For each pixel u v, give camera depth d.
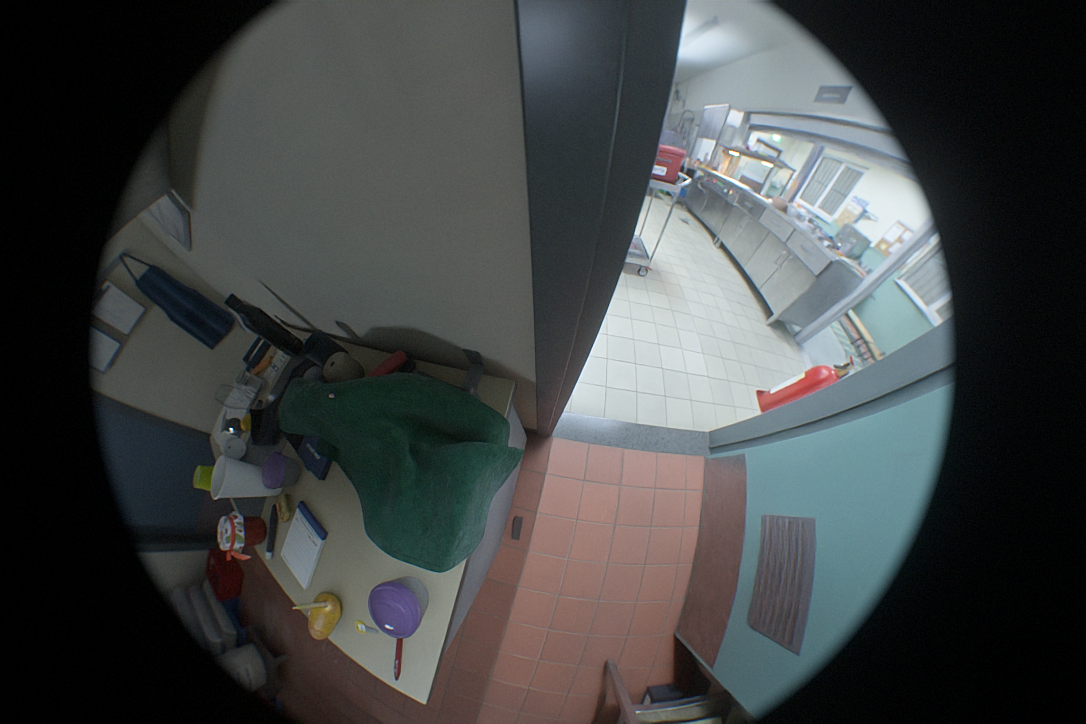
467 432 0.273
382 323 0.326
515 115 0.068
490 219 0.130
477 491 0.228
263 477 0.186
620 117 0.056
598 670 0.312
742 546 0.365
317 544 0.183
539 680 0.307
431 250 0.166
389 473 0.222
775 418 0.475
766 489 0.389
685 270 1.667
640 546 0.648
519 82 0.052
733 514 0.483
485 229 0.139
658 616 0.429
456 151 0.089
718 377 1.046
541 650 0.410
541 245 0.130
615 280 0.147
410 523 0.199
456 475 0.223
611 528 0.719
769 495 0.366
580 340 0.229
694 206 2.327
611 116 0.054
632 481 0.823
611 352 1.222
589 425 1.001
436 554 0.170
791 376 0.938
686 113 2.242
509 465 0.284
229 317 0.690
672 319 1.331
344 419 0.192
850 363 0.240
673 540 0.629
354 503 0.239
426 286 0.213
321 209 0.127
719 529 0.511
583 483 0.852
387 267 0.195
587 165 0.078
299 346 0.430
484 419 0.282
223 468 0.143
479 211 0.126
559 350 0.245
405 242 0.161
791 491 0.290
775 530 0.279
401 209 0.130
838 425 0.214
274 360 0.440
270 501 0.214
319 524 0.207
